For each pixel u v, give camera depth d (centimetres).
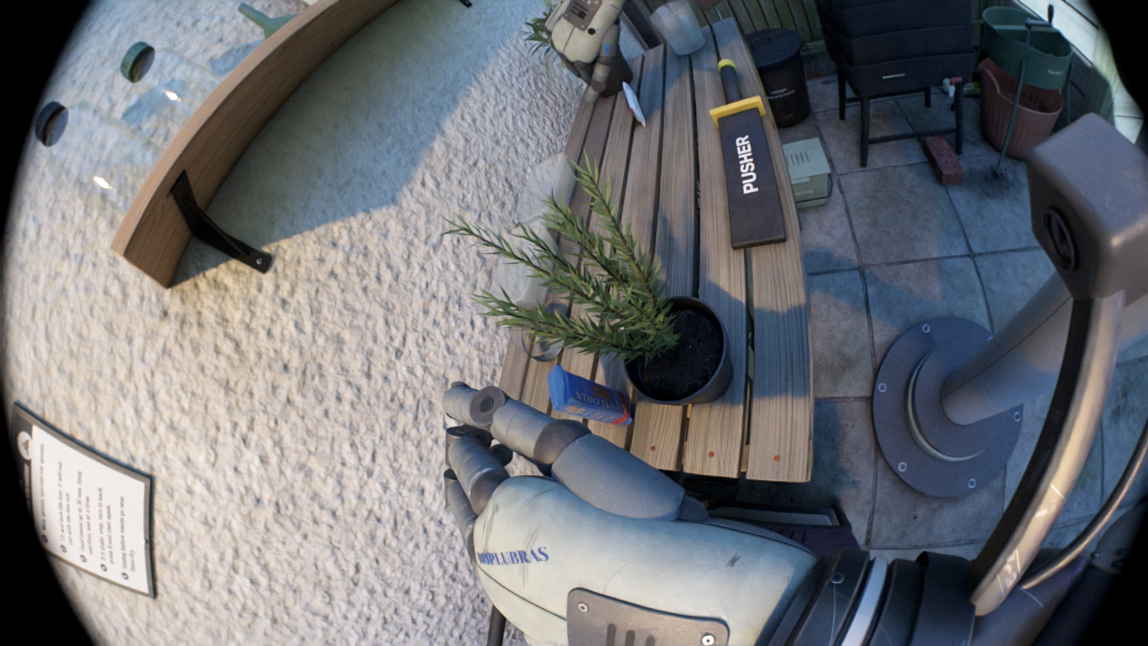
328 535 30.2
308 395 32.2
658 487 8.3
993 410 35.1
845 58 73.9
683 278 38.8
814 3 94.3
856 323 91.0
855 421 81.1
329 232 35.6
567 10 25.9
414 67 44.7
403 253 44.6
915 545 53.8
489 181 58.2
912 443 64.0
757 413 28.0
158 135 14.5
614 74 63.1
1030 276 48.9
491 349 56.2
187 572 13.3
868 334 87.1
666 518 7.5
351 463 35.2
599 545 7.0
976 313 62.7
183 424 18.6
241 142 22.5
